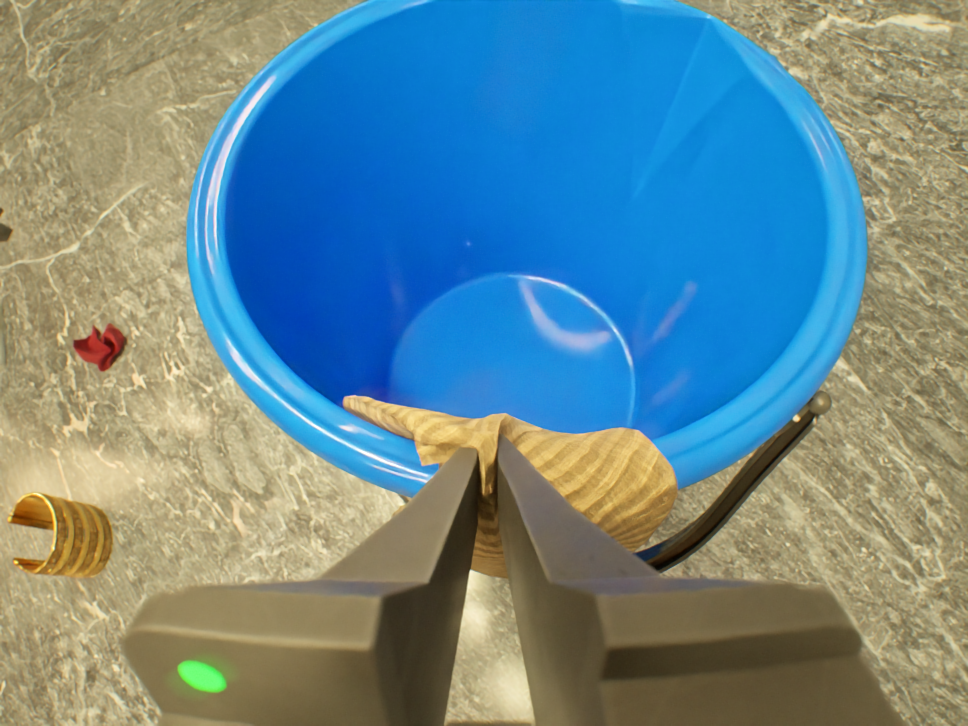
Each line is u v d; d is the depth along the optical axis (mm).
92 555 365
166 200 543
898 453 390
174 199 542
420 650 66
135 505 404
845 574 355
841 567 358
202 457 420
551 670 70
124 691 342
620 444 138
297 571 379
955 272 293
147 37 627
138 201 546
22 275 515
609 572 70
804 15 306
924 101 262
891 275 344
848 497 379
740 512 381
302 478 409
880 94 286
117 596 373
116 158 580
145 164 570
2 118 593
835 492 381
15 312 494
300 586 57
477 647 353
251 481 410
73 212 548
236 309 168
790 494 384
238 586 52
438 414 128
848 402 411
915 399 368
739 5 349
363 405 152
